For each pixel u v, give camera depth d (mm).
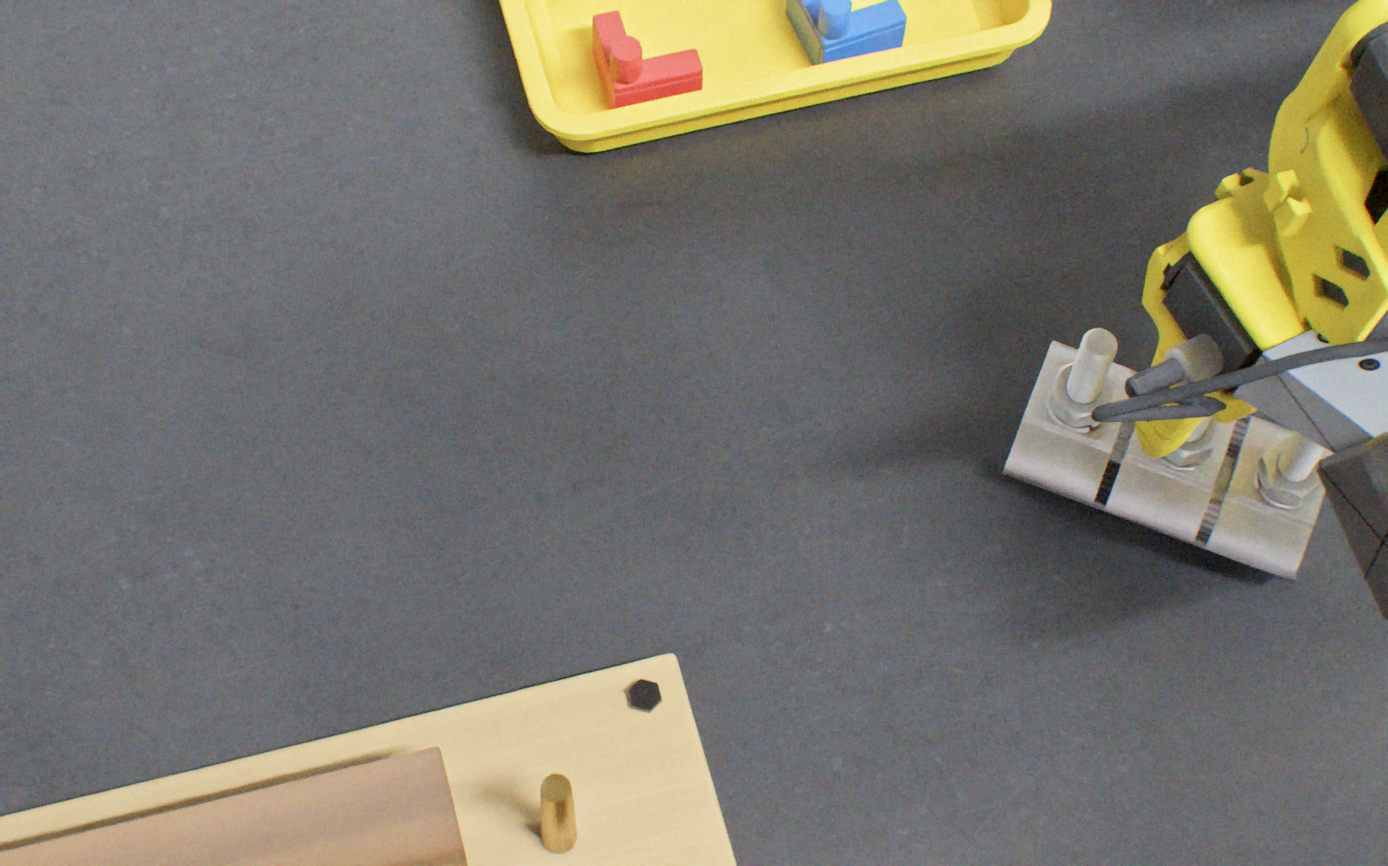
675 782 709
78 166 800
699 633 740
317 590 742
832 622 743
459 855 676
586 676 721
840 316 786
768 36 824
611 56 779
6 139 803
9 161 800
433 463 760
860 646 740
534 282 787
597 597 744
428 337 778
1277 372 612
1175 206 807
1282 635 746
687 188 803
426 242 792
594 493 758
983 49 795
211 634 735
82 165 800
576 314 783
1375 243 594
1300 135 614
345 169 802
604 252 793
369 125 809
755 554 752
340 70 818
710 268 791
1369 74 584
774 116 816
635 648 738
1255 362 637
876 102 819
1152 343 786
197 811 666
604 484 759
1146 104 823
